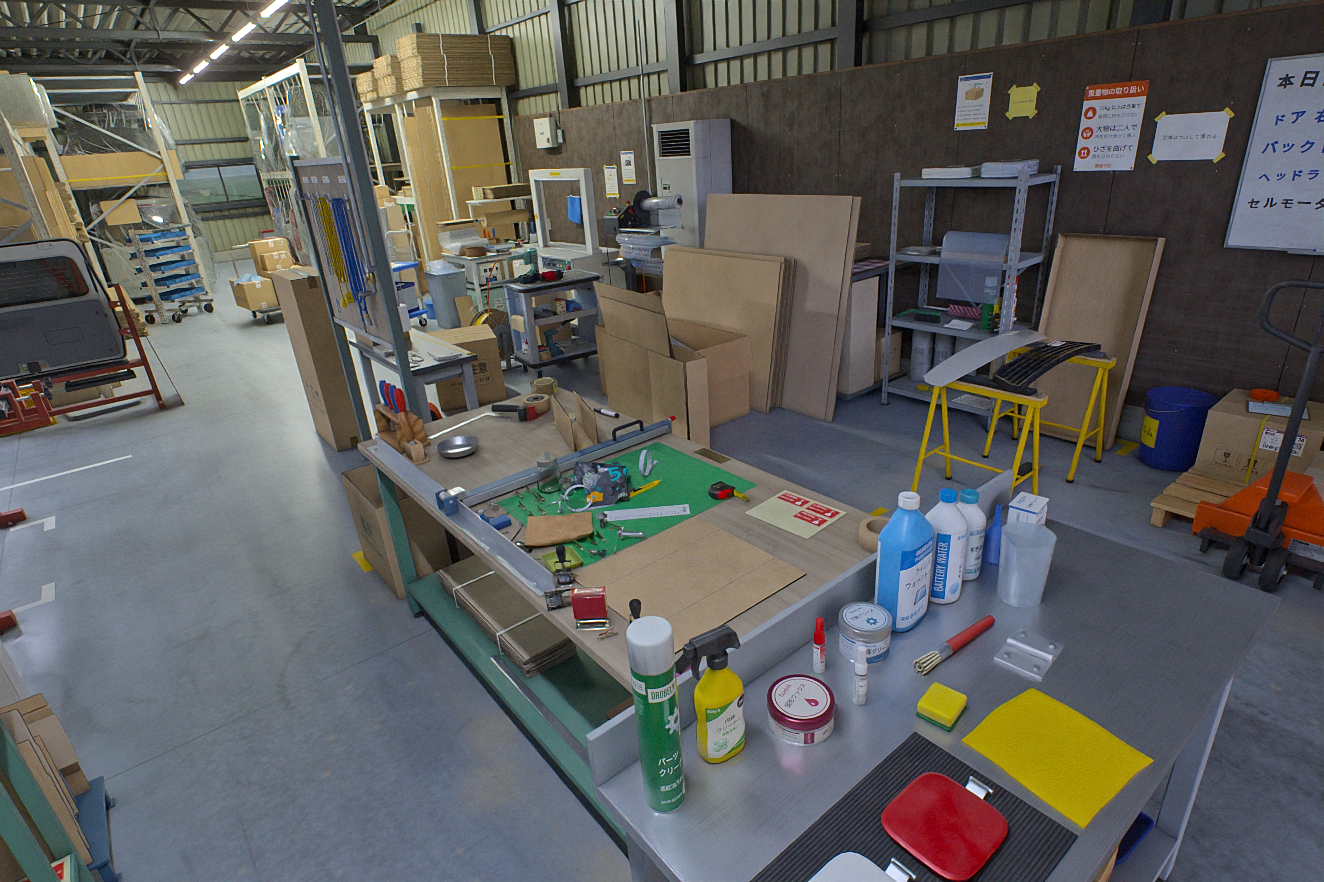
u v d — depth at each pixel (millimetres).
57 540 3864
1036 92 3935
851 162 4976
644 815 1072
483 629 2580
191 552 3641
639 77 6654
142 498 4293
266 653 2842
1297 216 3242
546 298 6228
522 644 2375
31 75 12571
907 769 1113
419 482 2328
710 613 1586
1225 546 3068
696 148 5614
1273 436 3193
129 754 2394
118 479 4590
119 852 2049
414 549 3099
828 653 1373
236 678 2715
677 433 4327
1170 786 1654
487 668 2401
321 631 2951
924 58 4361
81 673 2806
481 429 2748
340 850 2006
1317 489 2788
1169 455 3693
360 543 3444
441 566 3205
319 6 2852
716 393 4654
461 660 2721
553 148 7838
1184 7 3467
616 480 2146
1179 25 3373
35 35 8634
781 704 1189
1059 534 1702
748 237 4958
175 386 6512
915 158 4600
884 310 5130
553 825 2033
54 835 1737
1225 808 1939
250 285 8538
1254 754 2091
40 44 11212
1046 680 1269
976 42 4256
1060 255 4060
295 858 1992
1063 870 951
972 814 1013
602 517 1949
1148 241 3727
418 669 2691
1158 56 3470
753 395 4948
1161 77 3485
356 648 2832
